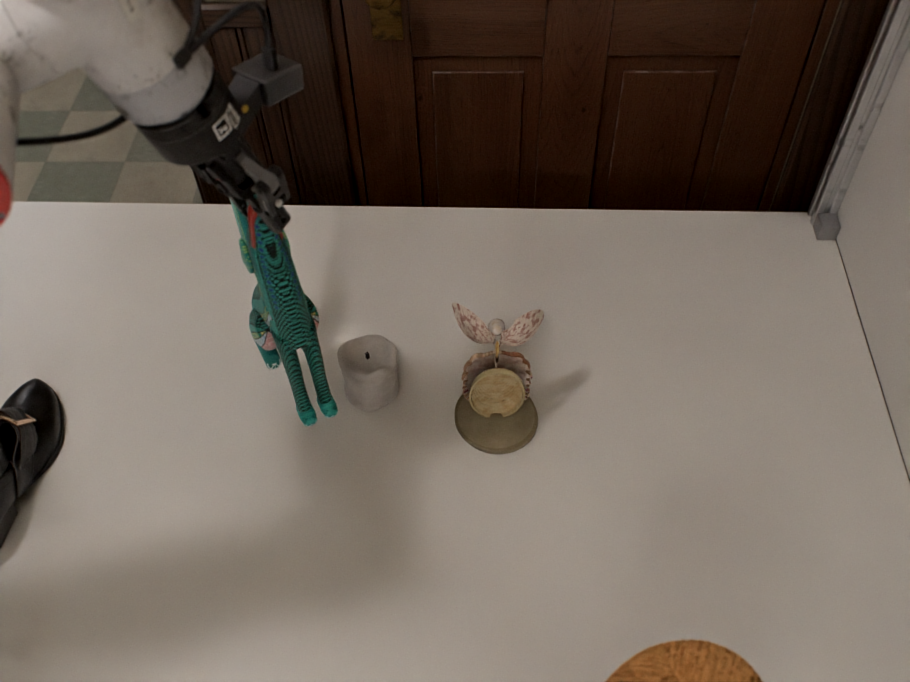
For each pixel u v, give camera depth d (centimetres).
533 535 101.7
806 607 95.6
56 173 250.4
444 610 96.6
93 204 138.5
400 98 148.4
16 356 120.2
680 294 123.5
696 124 150.6
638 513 103.1
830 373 114.5
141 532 103.4
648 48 139.3
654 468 106.7
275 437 111.0
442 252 129.8
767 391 113.0
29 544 102.9
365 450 109.4
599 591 97.4
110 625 96.7
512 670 92.4
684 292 123.7
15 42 57.2
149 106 64.1
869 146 118.1
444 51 141.1
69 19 56.9
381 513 104.0
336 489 106.2
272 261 83.5
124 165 251.7
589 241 130.3
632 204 165.2
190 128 67.0
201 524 103.8
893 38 106.6
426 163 160.0
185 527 103.7
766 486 104.7
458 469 107.4
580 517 103.0
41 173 250.5
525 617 95.8
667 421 110.7
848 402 111.6
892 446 107.5
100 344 121.1
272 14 134.9
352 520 103.6
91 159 253.7
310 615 96.7
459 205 167.1
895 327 109.3
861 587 96.8
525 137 154.6
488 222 133.4
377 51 141.5
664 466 106.8
